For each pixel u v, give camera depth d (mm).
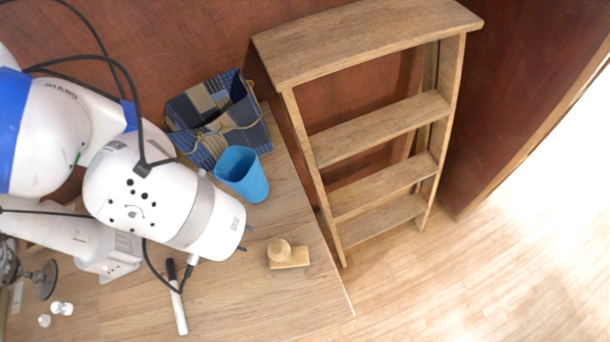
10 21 222
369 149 932
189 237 194
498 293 823
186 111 434
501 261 885
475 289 865
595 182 882
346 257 1092
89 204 144
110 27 318
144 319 352
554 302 712
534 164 1055
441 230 1041
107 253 353
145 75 418
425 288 932
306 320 310
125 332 344
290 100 425
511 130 542
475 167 760
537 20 330
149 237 181
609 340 530
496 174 670
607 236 737
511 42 417
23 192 108
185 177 193
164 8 334
